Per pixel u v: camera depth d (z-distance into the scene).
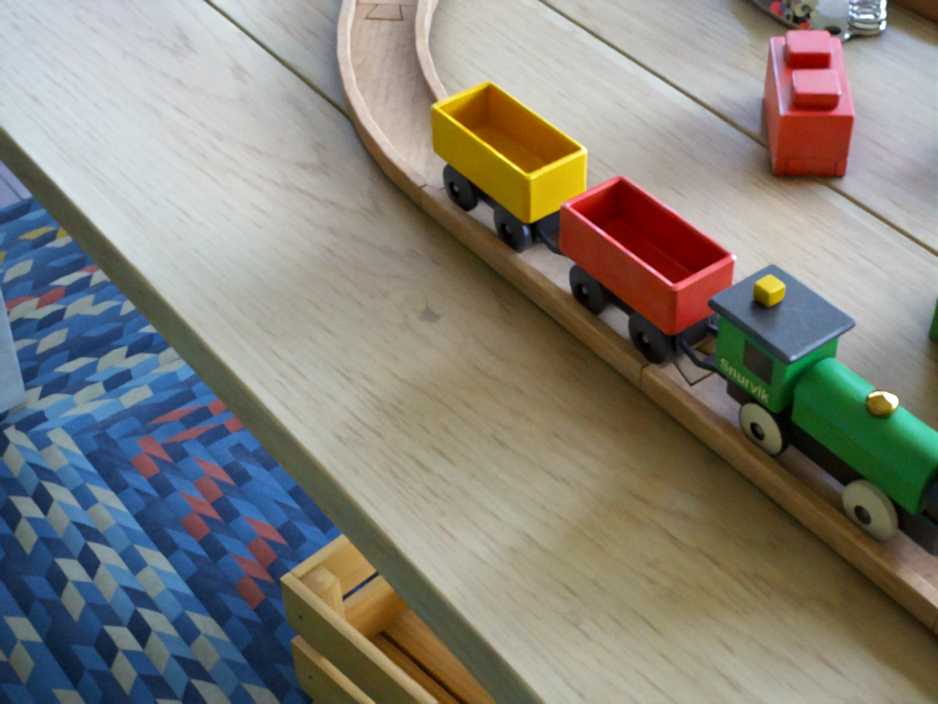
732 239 0.673
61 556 1.271
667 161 0.714
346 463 0.585
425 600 0.551
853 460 0.536
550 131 0.647
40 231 1.576
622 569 0.545
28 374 1.426
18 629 1.218
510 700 0.526
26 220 1.591
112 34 0.807
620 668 0.515
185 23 0.812
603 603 0.534
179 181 0.714
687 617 0.529
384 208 0.695
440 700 1.144
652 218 0.614
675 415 0.594
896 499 0.526
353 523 0.579
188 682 1.178
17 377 1.377
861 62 0.768
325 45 0.793
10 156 0.755
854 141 0.721
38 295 1.506
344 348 0.630
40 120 0.753
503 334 0.633
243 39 0.800
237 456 1.344
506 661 0.518
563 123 0.738
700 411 0.582
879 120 0.732
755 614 0.529
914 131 0.725
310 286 0.659
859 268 0.656
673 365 0.609
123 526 1.292
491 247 0.656
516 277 0.649
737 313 0.548
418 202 0.693
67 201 0.708
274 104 0.757
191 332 0.642
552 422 0.597
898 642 0.519
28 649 1.203
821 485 0.562
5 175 1.655
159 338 1.457
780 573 0.541
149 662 1.193
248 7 0.822
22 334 1.466
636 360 0.603
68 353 1.446
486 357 0.624
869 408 0.525
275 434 0.608
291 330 0.639
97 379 1.420
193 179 0.715
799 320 0.545
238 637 1.206
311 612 1.065
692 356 0.591
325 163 0.721
